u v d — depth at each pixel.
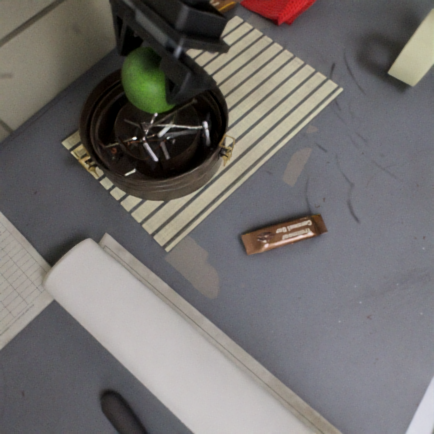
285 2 0.571
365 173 0.473
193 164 0.472
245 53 0.555
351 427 0.357
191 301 0.407
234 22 0.582
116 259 0.423
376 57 0.556
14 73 0.454
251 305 0.405
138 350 0.340
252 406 0.321
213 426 0.315
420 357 0.382
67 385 0.373
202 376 0.329
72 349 0.387
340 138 0.496
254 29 0.576
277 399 0.363
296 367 0.379
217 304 0.406
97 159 0.451
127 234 0.440
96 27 0.518
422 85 0.533
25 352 0.387
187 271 0.421
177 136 0.490
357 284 0.414
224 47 0.272
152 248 0.433
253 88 0.527
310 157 0.483
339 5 0.603
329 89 0.525
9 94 0.467
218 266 0.424
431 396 0.400
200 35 0.255
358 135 0.497
